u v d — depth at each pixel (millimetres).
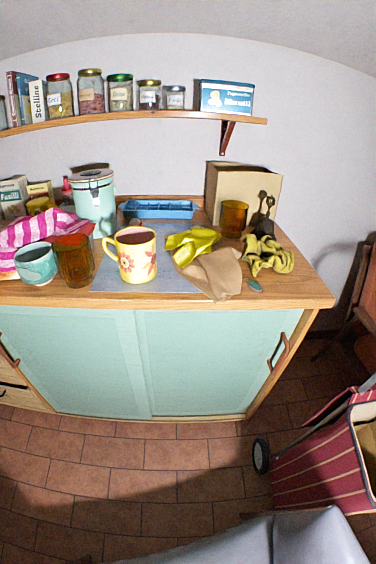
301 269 576
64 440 944
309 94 630
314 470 480
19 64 539
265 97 655
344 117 663
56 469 826
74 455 893
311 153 769
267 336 641
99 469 855
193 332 622
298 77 596
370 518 566
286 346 595
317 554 221
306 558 233
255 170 787
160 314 578
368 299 914
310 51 521
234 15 425
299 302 485
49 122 565
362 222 941
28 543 532
